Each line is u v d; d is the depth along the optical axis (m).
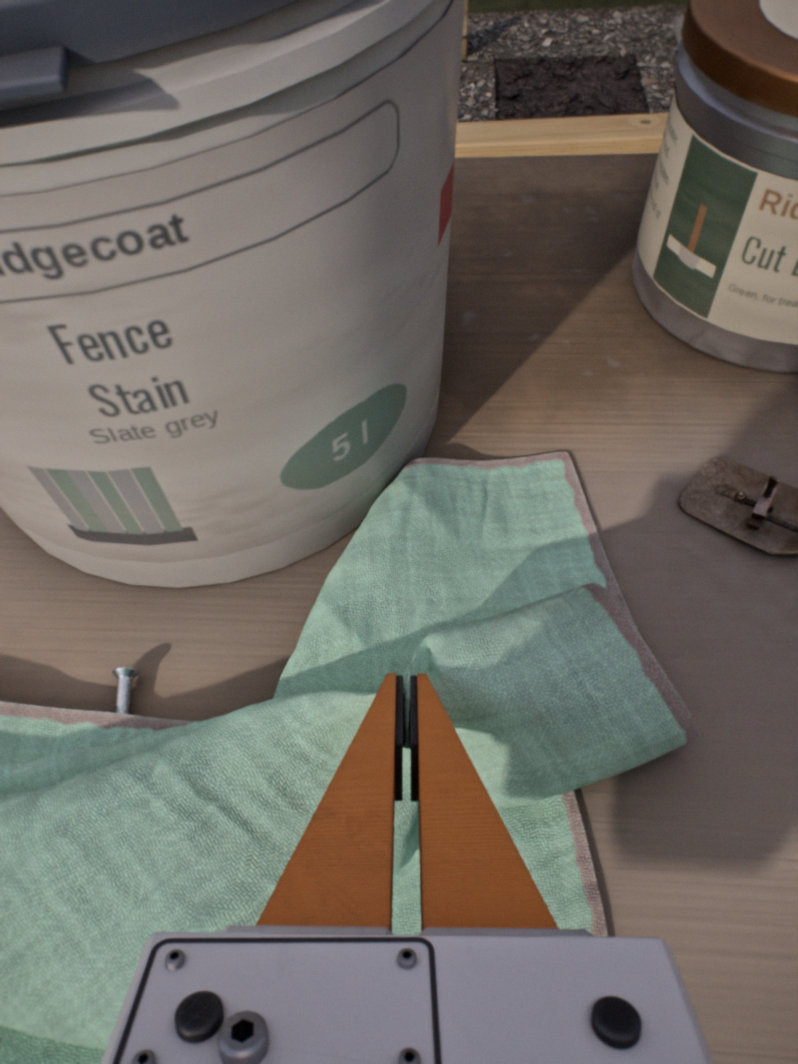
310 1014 0.098
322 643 0.252
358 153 0.182
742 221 0.298
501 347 0.361
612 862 0.231
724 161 0.290
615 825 0.237
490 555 0.287
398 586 0.265
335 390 0.236
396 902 0.227
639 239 0.367
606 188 0.429
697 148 0.299
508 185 0.436
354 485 0.281
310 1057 0.092
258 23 0.146
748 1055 0.203
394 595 0.263
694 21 0.281
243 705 0.267
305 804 0.215
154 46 0.137
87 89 0.141
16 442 0.221
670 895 0.225
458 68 0.215
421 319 0.257
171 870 0.203
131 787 0.215
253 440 0.232
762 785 0.242
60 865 0.205
